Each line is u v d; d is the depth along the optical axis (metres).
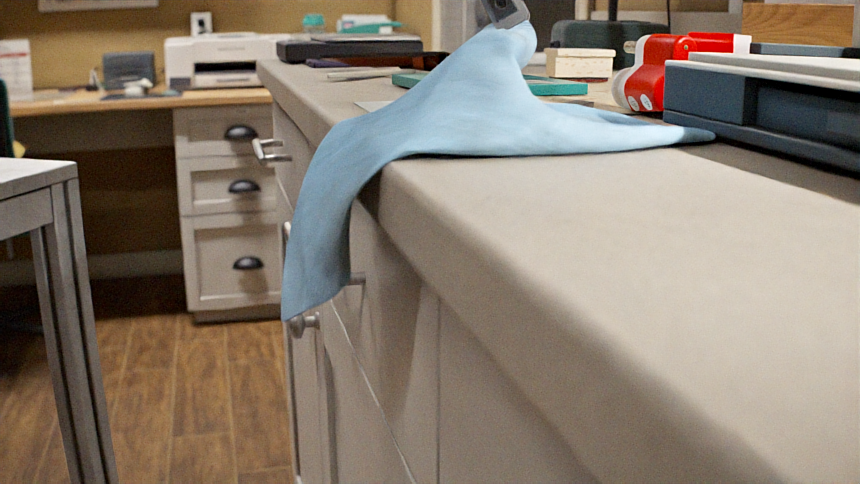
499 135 0.342
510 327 0.199
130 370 2.192
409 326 0.422
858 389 0.127
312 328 0.907
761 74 0.359
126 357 2.280
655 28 1.011
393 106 0.410
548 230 0.231
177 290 2.867
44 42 2.729
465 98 0.361
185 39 2.516
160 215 3.000
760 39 0.712
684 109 0.425
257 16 2.922
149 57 2.591
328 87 0.711
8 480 1.607
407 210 0.300
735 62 0.402
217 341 2.413
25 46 2.537
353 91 0.670
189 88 2.507
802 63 0.355
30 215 0.711
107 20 2.775
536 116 0.347
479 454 0.315
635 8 1.328
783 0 0.689
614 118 0.467
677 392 0.130
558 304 0.174
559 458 0.236
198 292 2.488
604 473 0.152
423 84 0.404
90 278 2.968
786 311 0.165
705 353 0.144
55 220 0.743
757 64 0.384
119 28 2.794
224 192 2.444
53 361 0.790
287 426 1.907
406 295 0.424
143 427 1.876
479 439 0.313
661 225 0.237
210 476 1.677
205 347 2.366
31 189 0.707
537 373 0.183
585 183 0.297
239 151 2.419
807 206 0.262
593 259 0.203
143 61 2.589
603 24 0.993
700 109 0.411
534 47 0.476
